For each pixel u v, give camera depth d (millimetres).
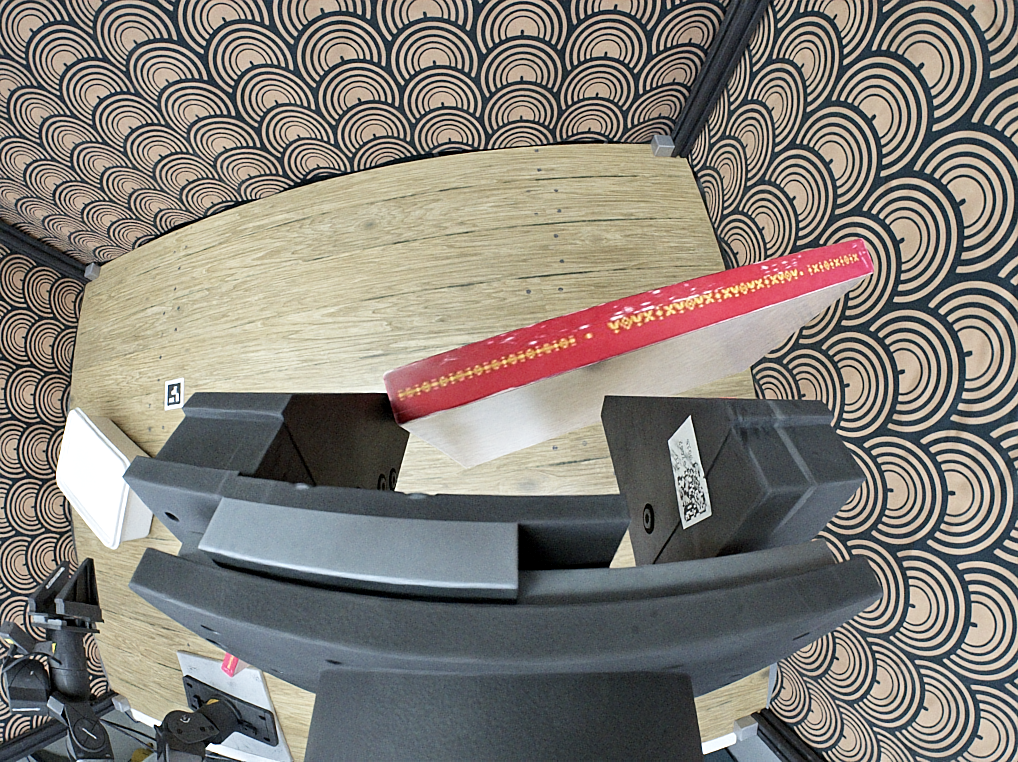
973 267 148
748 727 371
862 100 200
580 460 468
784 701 369
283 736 393
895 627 214
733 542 59
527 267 510
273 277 515
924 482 212
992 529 135
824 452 55
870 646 246
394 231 523
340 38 312
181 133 357
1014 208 99
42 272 407
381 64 366
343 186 539
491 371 117
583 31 345
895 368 242
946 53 98
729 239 494
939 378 193
